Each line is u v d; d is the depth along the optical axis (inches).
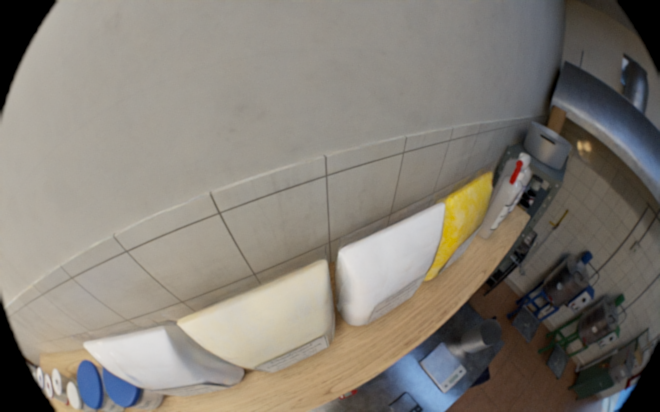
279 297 6.60
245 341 6.08
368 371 10.49
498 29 10.25
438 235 9.61
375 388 26.74
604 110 14.73
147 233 7.23
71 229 4.31
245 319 6.09
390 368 29.40
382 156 12.51
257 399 8.72
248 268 12.35
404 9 7.03
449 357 28.77
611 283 23.63
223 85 6.12
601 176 27.33
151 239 7.50
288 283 6.72
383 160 12.78
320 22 6.21
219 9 4.18
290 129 8.74
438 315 13.07
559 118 22.61
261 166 9.09
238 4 4.38
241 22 4.92
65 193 3.60
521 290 65.98
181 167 6.99
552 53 19.65
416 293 14.61
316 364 10.89
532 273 59.86
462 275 15.44
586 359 25.55
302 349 8.30
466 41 9.91
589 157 30.29
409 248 8.87
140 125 5.05
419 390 25.52
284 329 6.82
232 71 5.97
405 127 12.30
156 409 5.88
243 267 12.06
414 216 9.04
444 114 13.49
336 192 12.36
